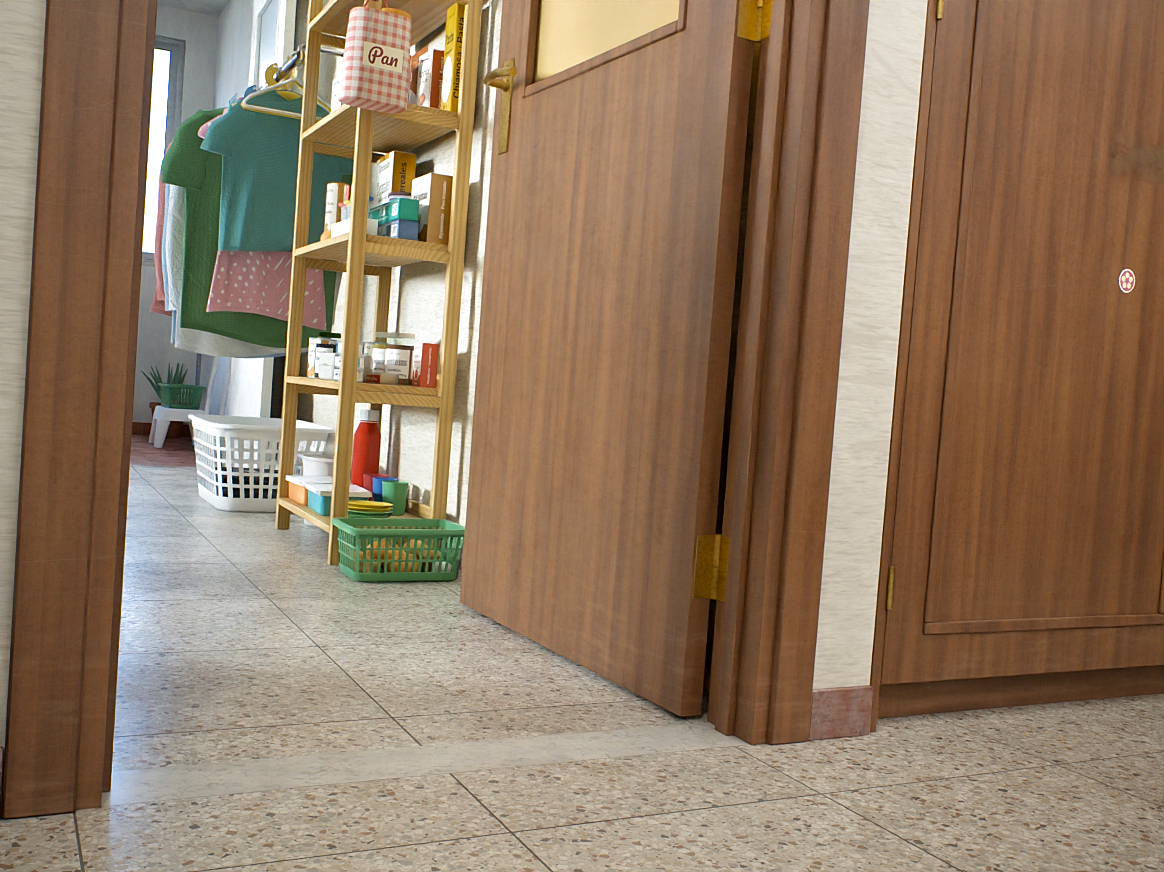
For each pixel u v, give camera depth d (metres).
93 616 1.125
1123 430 1.806
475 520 2.232
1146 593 1.859
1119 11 1.737
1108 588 1.816
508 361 2.133
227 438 3.408
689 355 1.610
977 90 1.610
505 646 1.965
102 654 1.131
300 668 1.723
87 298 1.094
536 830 1.165
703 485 1.580
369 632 1.995
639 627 1.691
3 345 1.076
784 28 1.502
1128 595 1.839
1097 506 1.791
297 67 3.181
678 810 1.251
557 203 1.988
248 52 5.645
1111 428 1.793
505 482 2.120
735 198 1.572
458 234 2.732
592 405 1.846
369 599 2.284
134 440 6.038
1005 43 1.635
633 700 1.683
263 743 1.370
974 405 1.655
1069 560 1.770
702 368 1.580
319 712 1.510
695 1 1.638
